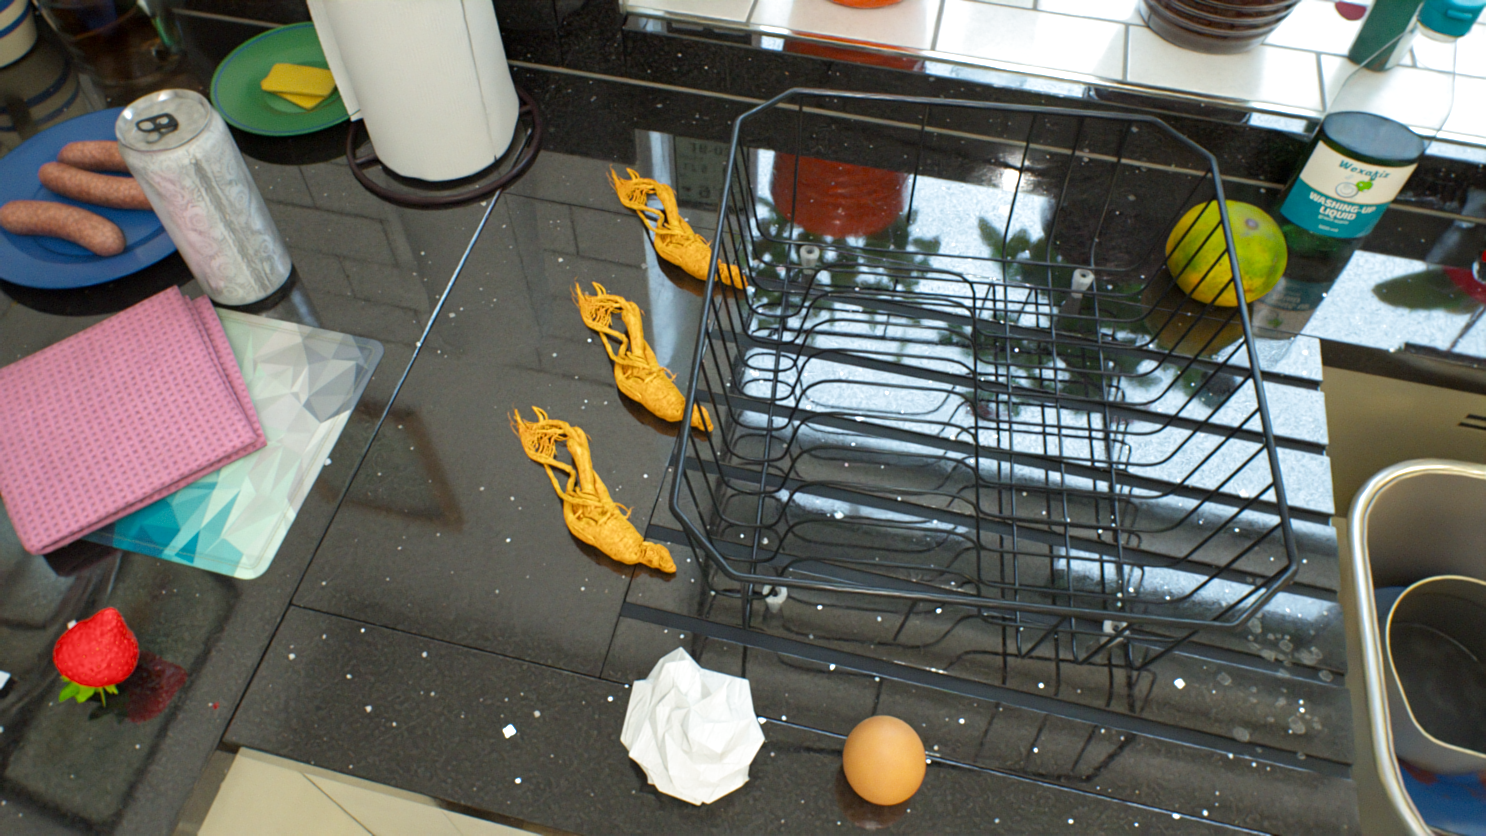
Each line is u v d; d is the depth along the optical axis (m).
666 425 0.725
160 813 0.579
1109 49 0.867
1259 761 0.598
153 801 0.583
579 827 0.577
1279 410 0.734
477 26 0.774
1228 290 0.752
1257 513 0.688
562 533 0.678
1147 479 0.705
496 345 0.763
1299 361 0.758
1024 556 0.670
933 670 0.628
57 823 0.575
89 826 0.575
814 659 0.633
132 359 0.728
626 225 0.831
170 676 0.623
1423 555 0.851
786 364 0.755
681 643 0.637
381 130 0.820
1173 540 0.677
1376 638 0.702
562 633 0.640
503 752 0.599
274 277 0.776
